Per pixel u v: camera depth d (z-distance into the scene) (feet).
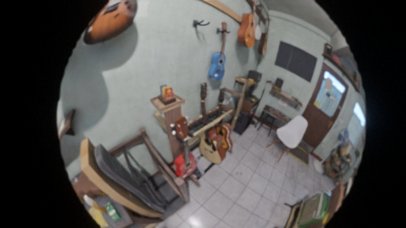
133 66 1.478
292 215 2.189
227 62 3.855
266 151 5.890
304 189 3.471
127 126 1.946
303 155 5.703
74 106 0.557
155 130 2.762
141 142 2.492
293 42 4.109
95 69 0.802
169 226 2.143
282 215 2.554
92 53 0.565
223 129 4.632
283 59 5.177
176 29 1.685
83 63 0.465
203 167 4.637
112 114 1.506
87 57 0.496
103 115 1.313
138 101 1.955
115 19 0.429
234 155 5.444
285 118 6.107
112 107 1.456
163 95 1.620
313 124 5.225
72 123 0.543
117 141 1.807
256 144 6.298
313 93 4.588
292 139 4.978
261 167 4.926
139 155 2.587
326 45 2.006
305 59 4.048
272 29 4.579
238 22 2.900
